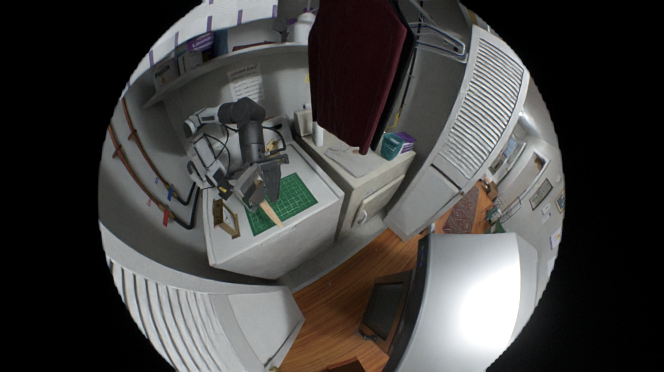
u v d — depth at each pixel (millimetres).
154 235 164
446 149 624
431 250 271
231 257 398
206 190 572
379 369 476
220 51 203
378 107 252
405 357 110
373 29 119
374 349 667
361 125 340
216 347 83
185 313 85
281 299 722
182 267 250
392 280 746
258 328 300
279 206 544
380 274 1176
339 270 1201
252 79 551
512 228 757
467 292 150
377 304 908
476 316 89
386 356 587
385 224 1525
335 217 760
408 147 811
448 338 95
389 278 803
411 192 1029
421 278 250
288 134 823
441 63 375
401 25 76
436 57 367
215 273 453
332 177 768
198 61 172
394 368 97
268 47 303
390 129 1082
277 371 132
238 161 708
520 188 946
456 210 1687
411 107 797
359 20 112
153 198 187
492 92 174
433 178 803
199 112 208
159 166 258
